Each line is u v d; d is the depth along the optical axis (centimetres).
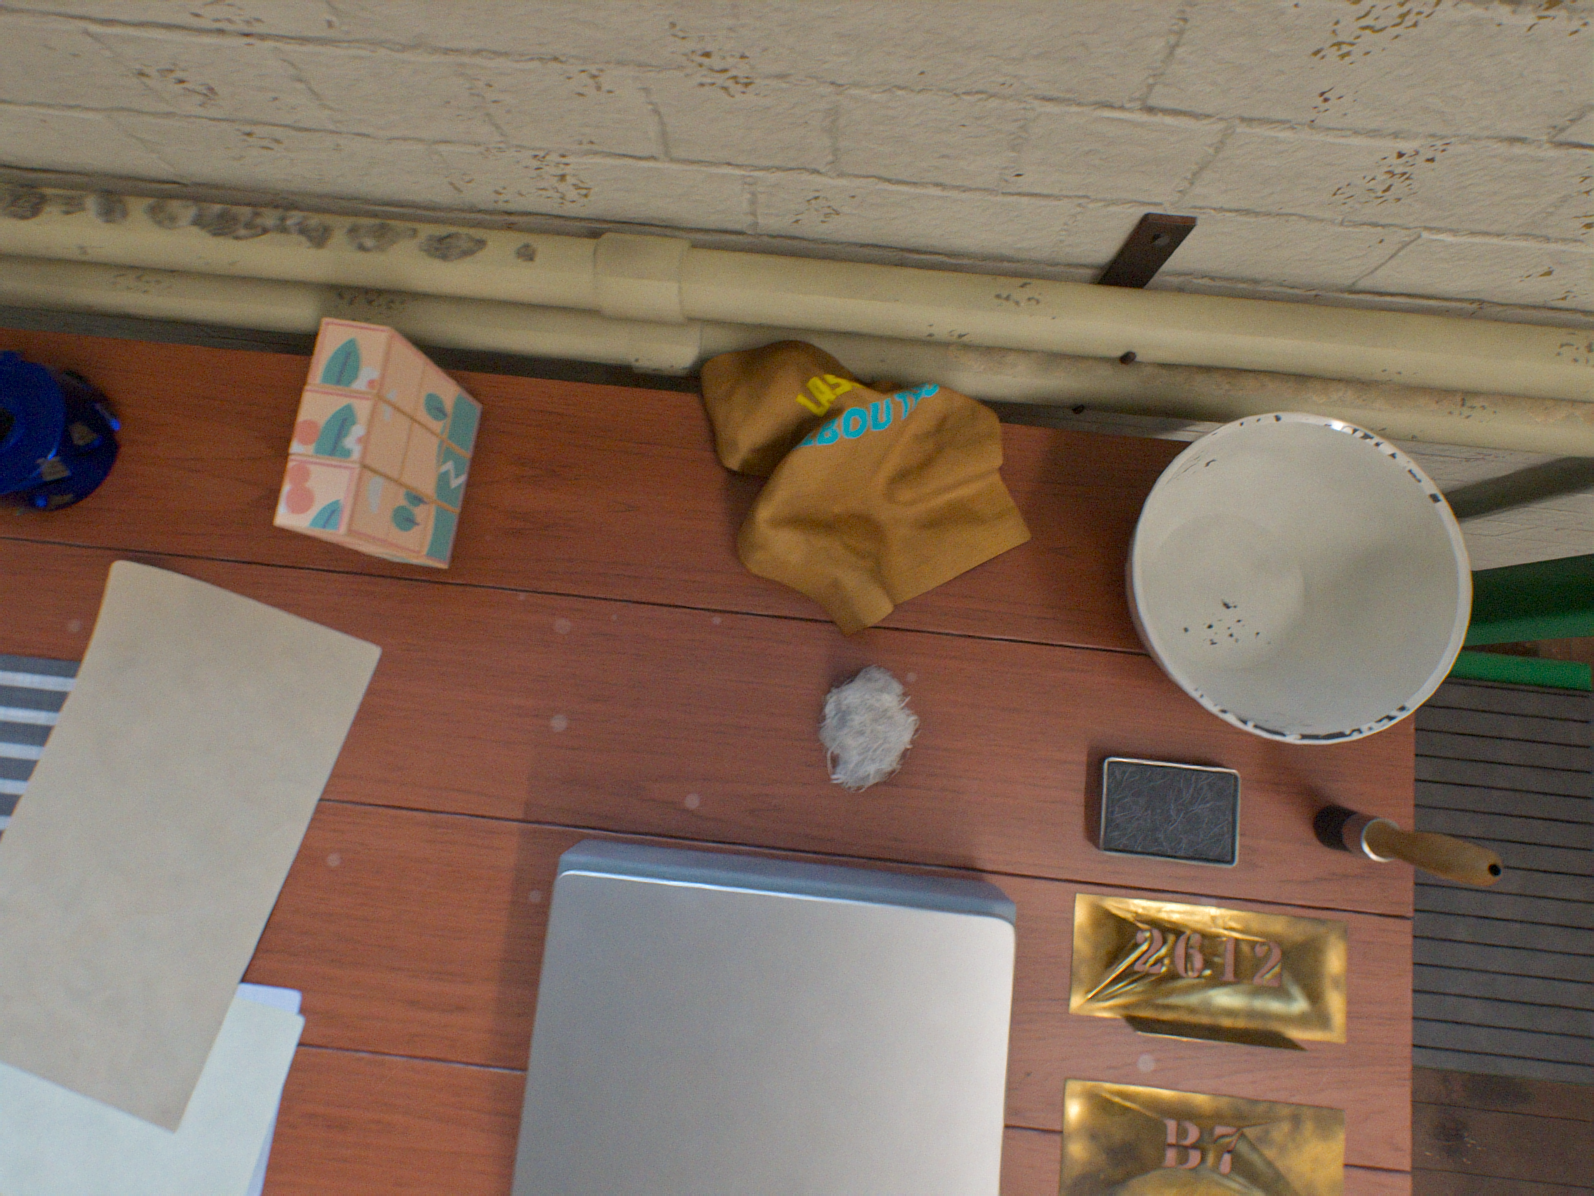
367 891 56.3
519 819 56.9
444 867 56.5
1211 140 42.1
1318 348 51.6
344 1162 54.0
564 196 53.3
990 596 58.7
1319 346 51.5
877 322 53.0
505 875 56.4
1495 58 35.4
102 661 58.3
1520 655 132.9
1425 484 49.9
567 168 50.2
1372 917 55.5
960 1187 45.7
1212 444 51.4
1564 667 123.3
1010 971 47.2
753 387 55.6
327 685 58.1
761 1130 46.2
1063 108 40.9
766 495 53.0
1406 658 50.8
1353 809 56.4
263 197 57.3
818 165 47.4
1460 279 52.2
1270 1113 53.8
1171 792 55.4
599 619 58.7
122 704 57.9
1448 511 49.5
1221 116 40.4
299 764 57.4
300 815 56.9
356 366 47.1
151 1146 54.0
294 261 53.5
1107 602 58.5
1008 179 46.9
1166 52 36.9
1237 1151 53.5
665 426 60.5
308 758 57.4
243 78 45.1
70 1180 53.8
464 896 56.2
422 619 58.8
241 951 55.7
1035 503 59.5
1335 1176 53.3
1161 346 52.4
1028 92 40.1
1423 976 116.0
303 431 46.6
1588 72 35.6
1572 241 47.2
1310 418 50.4
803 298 52.3
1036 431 60.2
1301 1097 54.1
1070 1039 54.7
